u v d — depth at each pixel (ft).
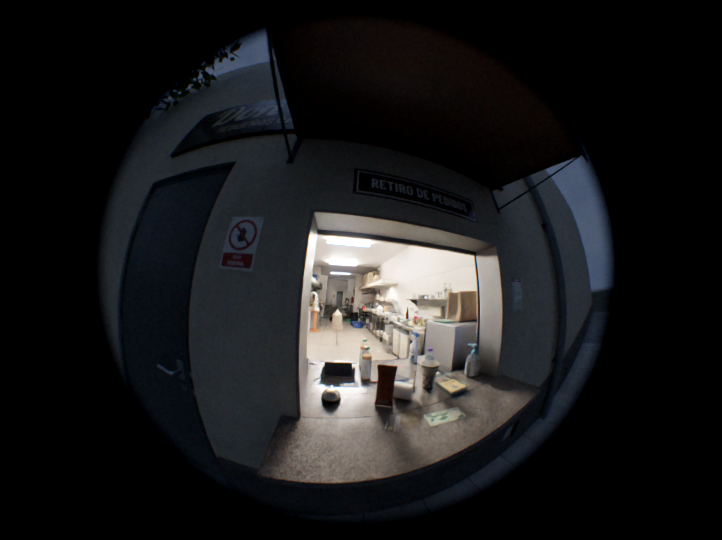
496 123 0.945
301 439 0.838
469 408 1.113
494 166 1.745
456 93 0.804
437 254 9.463
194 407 0.907
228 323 1.258
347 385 2.253
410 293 12.959
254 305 1.352
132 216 1.077
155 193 1.354
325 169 1.816
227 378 1.110
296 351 1.328
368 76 0.847
